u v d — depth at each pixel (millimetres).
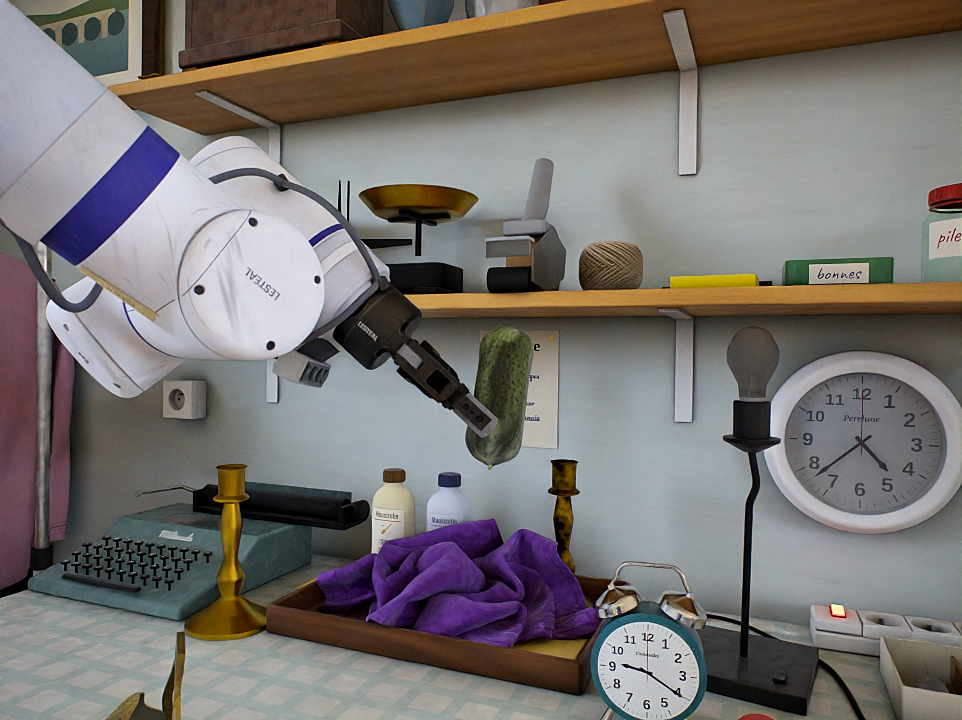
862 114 902
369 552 1186
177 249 423
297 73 1018
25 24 384
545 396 1064
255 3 1031
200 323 429
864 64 901
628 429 1018
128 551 1002
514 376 642
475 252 1110
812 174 924
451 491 1007
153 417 1373
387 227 1170
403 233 1159
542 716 668
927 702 647
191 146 1333
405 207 965
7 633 846
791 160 934
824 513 879
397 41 923
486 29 876
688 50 914
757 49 919
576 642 815
